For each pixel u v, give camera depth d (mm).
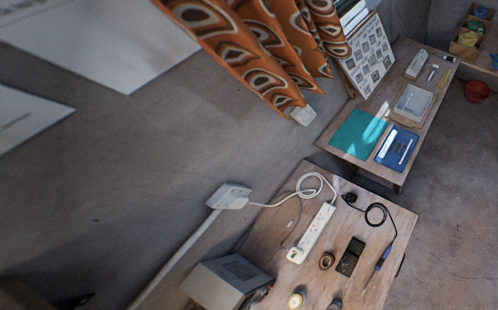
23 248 310
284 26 500
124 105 347
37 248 323
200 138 481
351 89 1015
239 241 744
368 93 1021
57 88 282
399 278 1412
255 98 574
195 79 426
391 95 1136
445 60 1321
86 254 379
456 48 1365
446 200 1708
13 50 245
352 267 732
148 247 473
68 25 269
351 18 910
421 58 1211
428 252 1507
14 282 301
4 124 256
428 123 1065
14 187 282
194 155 484
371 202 853
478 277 1457
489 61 1445
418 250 1508
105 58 307
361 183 1715
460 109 2206
